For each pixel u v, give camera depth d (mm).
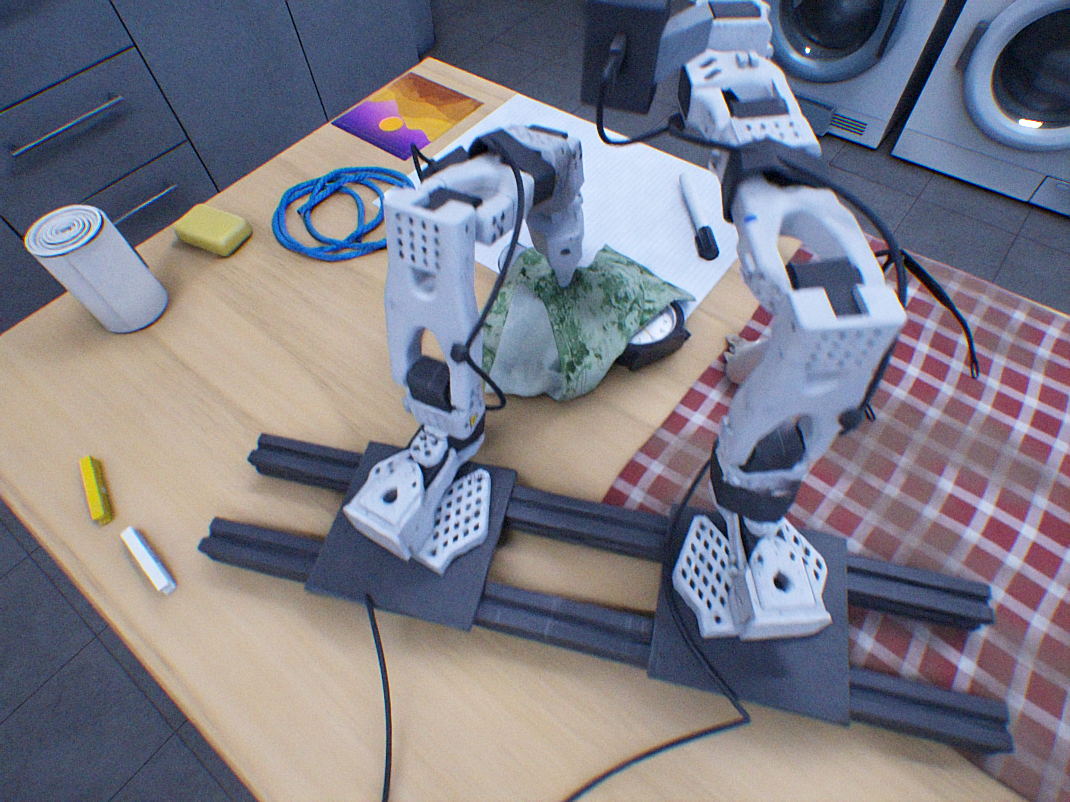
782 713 451
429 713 461
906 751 435
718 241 720
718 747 441
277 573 512
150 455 595
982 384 597
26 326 694
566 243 522
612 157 814
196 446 598
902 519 527
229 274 726
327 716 463
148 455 595
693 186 750
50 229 603
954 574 500
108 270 618
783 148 344
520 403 609
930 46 1921
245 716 466
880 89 1976
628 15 359
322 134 872
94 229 599
